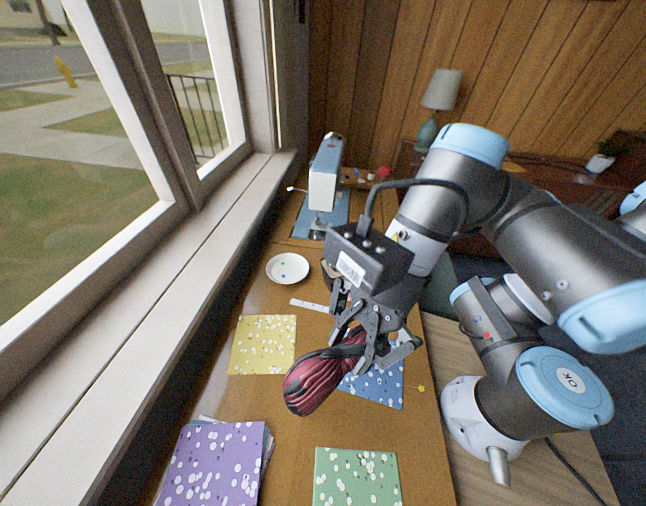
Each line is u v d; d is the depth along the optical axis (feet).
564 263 0.558
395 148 5.340
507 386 1.002
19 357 1.027
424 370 1.463
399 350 0.851
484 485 1.158
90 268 1.309
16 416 0.957
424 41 4.053
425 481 1.094
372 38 4.115
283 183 3.877
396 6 3.811
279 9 2.231
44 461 0.866
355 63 4.385
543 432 0.938
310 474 1.087
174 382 1.680
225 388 1.324
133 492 1.425
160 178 1.717
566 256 0.560
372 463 1.128
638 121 4.408
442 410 1.370
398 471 1.113
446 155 0.652
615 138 4.509
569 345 4.424
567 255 0.559
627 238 0.545
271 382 1.361
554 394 0.850
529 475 1.195
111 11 1.194
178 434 1.164
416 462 1.141
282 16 2.397
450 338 1.726
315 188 2.074
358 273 0.603
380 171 3.369
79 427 0.943
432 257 0.756
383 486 1.072
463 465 1.208
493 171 0.646
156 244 1.716
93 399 1.015
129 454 1.350
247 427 1.166
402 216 0.766
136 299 1.389
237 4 2.177
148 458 1.517
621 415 3.609
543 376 0.895
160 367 1.125
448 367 1.570
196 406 1.253
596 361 4.224
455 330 1.776
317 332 1.606
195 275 1.548
